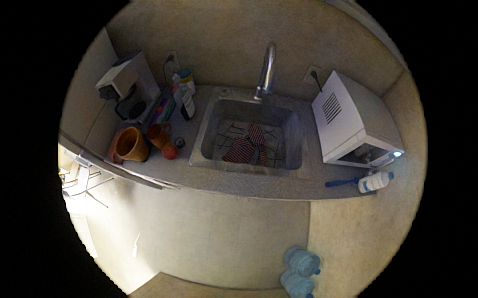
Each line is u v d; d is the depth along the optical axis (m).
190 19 0.335
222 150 0.722
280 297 0.668
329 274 0.580
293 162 0.629
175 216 1.152
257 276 0.931
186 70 0.544
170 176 0.471
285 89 0.682
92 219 0.825
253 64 0.563
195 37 0.427
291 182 0.502
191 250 1.012
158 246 0.964
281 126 0.806
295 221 1.225
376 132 0.301
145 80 0.480
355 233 0.557
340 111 0.428
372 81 0.423
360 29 0.218
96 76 0.284
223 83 0.698
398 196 0.309
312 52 0.433
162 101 0.633
